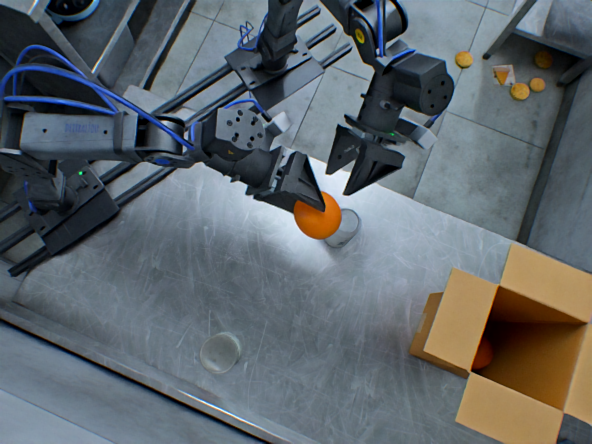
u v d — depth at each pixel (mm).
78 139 640
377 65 627
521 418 690
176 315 1054
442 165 2024
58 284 1066
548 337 810
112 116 642
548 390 750
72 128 644
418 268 1078
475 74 2114
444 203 1988
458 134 2054
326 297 1064
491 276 1076
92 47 1556
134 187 1093
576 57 2133
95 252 1082
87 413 684
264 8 2178
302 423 1008
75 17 1540
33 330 947
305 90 2093
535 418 691
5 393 633
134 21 1936
